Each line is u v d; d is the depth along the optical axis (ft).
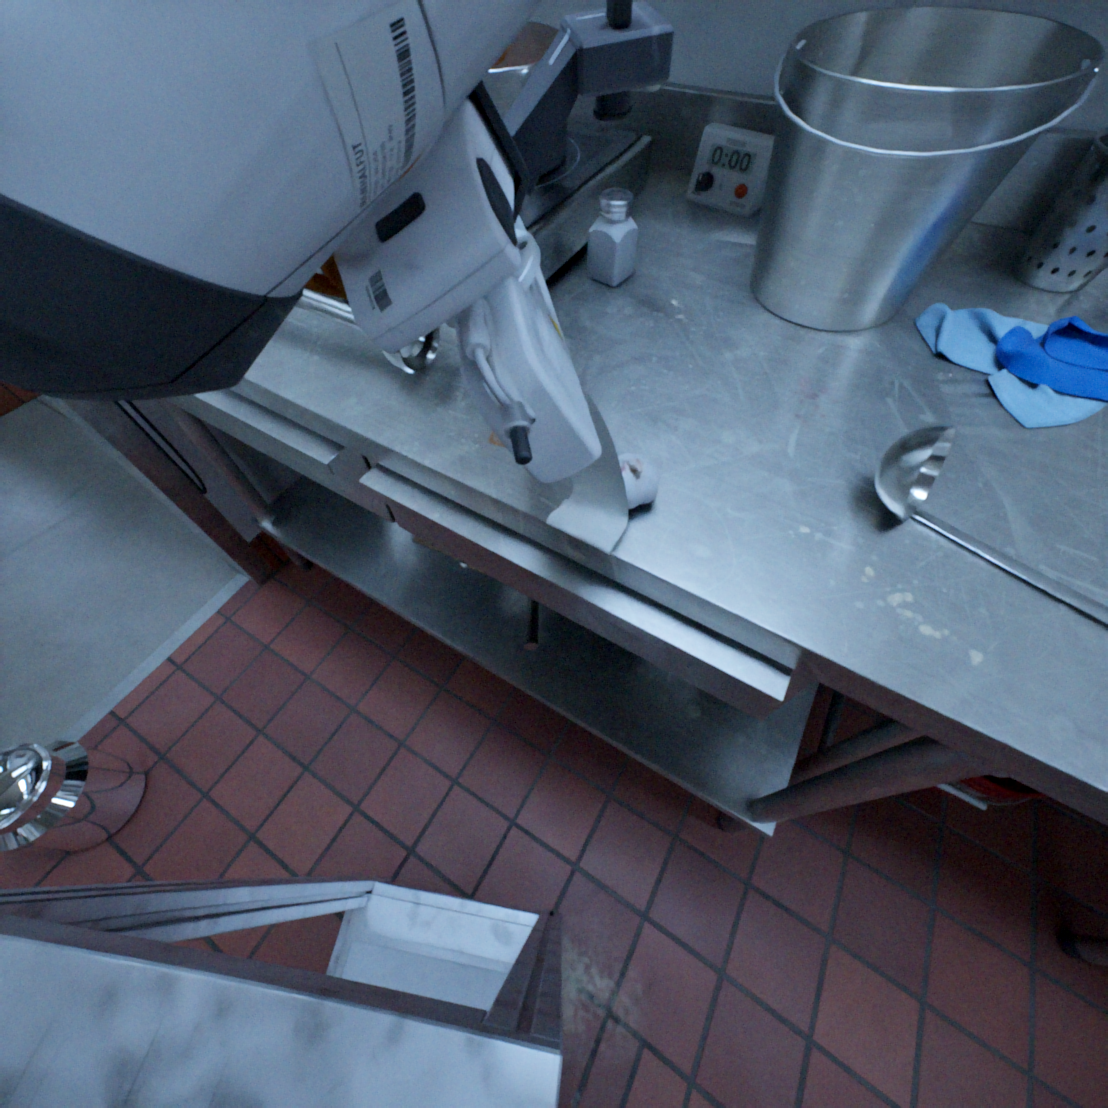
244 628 4.542
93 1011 0.785
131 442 3.317
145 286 0.301
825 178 1.536
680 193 2.598
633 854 3.488
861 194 1.506
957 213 1.536
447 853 3.522
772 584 1.306
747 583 1.310
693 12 2.394
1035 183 2.149
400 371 1.837
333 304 1.792
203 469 3.825
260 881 2.040
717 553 1.364
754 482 1.499
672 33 0.609
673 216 2.459
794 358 1.821
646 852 3.493
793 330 1.916
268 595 4.726
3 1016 0.787
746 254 2.239
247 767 3.877
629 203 1.888
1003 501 1.435
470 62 0.373
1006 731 1.090
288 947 3.263
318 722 4.055
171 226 0.295
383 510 2.158
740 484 1.496
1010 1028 2.994
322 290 0.693
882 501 1.356
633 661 3.433
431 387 1.781
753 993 3.080
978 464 1.515
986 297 1.997
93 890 1.332
